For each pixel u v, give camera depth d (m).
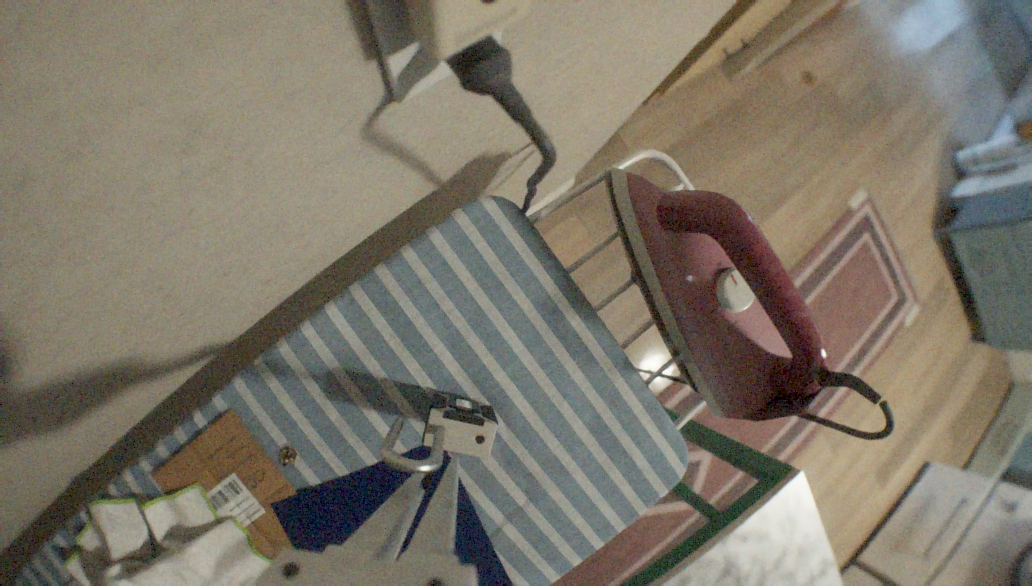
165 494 0.321
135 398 0.292
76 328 0.156
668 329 0.392
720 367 0.354
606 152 1.313
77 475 0.329
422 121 0.246
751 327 0.341
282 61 0.125
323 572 0.126
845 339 1.449
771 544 0.490
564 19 0.230
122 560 0.296
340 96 0.167
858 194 1.482
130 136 0.102
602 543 0.388
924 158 1.574
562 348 0.384
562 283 0.385
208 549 0.315
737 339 0.339
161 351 0.259
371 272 0.362
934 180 1.582
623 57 0.378
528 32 0.221
